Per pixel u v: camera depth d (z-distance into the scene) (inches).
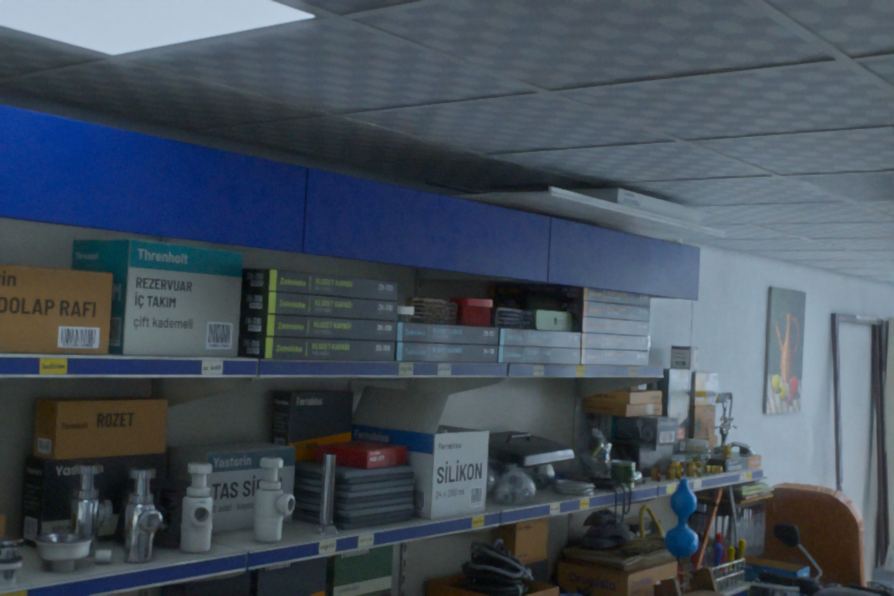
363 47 77.35
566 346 140.93
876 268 256.18
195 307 97.33
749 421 234.66
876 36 68.02
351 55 79.84
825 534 213.67
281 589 118.77
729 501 199.89
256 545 104.02
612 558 161.54
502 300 151.96
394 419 127.92
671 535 157.51
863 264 246.28
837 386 268.98
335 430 125.35
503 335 130.05
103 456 101.08
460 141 113.98
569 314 143.48
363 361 112.62
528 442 149.74
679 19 66.66
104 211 82.96
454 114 99.87
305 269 126.22
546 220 129.17
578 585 164.57
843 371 278.69
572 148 114.25
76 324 87.75
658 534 182.75
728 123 97.18
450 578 147.39
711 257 218.41
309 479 117.45
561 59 77.88
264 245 95.40
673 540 157.07
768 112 91.72
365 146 120.30
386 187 107.39
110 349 92.39
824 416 269.12
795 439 254.99
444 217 114.46
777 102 87.77
